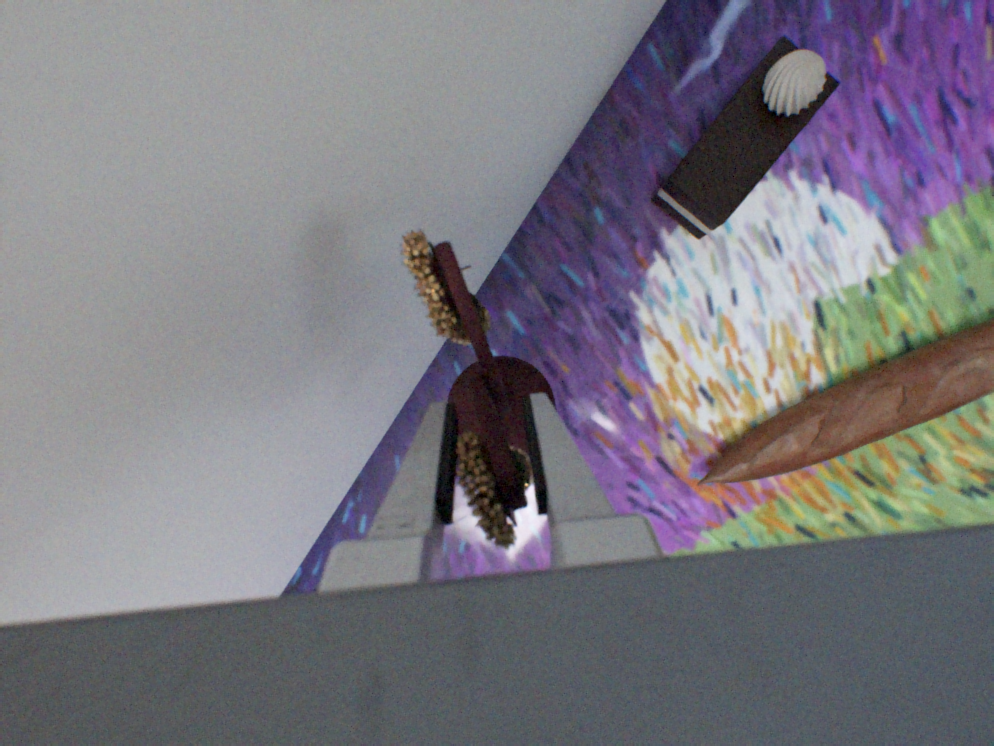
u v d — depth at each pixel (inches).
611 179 12.41
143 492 4.10
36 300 2.25
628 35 10.39
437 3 3.63
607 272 12.69
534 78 6.62
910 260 12.25
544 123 8.56
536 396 3.90
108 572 4.39
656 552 2.31
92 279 2.45
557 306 12.86
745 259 12.46
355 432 10.03
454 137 5.41
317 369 5.96
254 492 6.64
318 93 3.08
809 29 11.75
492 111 5.97
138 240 2.55
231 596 9.04
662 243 12.53
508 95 6.13
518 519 13.62
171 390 3.59
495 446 3.26
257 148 2.90
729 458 12.29
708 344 12.77
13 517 2.95
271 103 2.79
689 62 11.98
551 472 3.00
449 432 3.54
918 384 11.32
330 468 9.98
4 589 3.27
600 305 12.80
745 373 12.80
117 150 2.17
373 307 6.41
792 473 13.05
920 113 11.84
